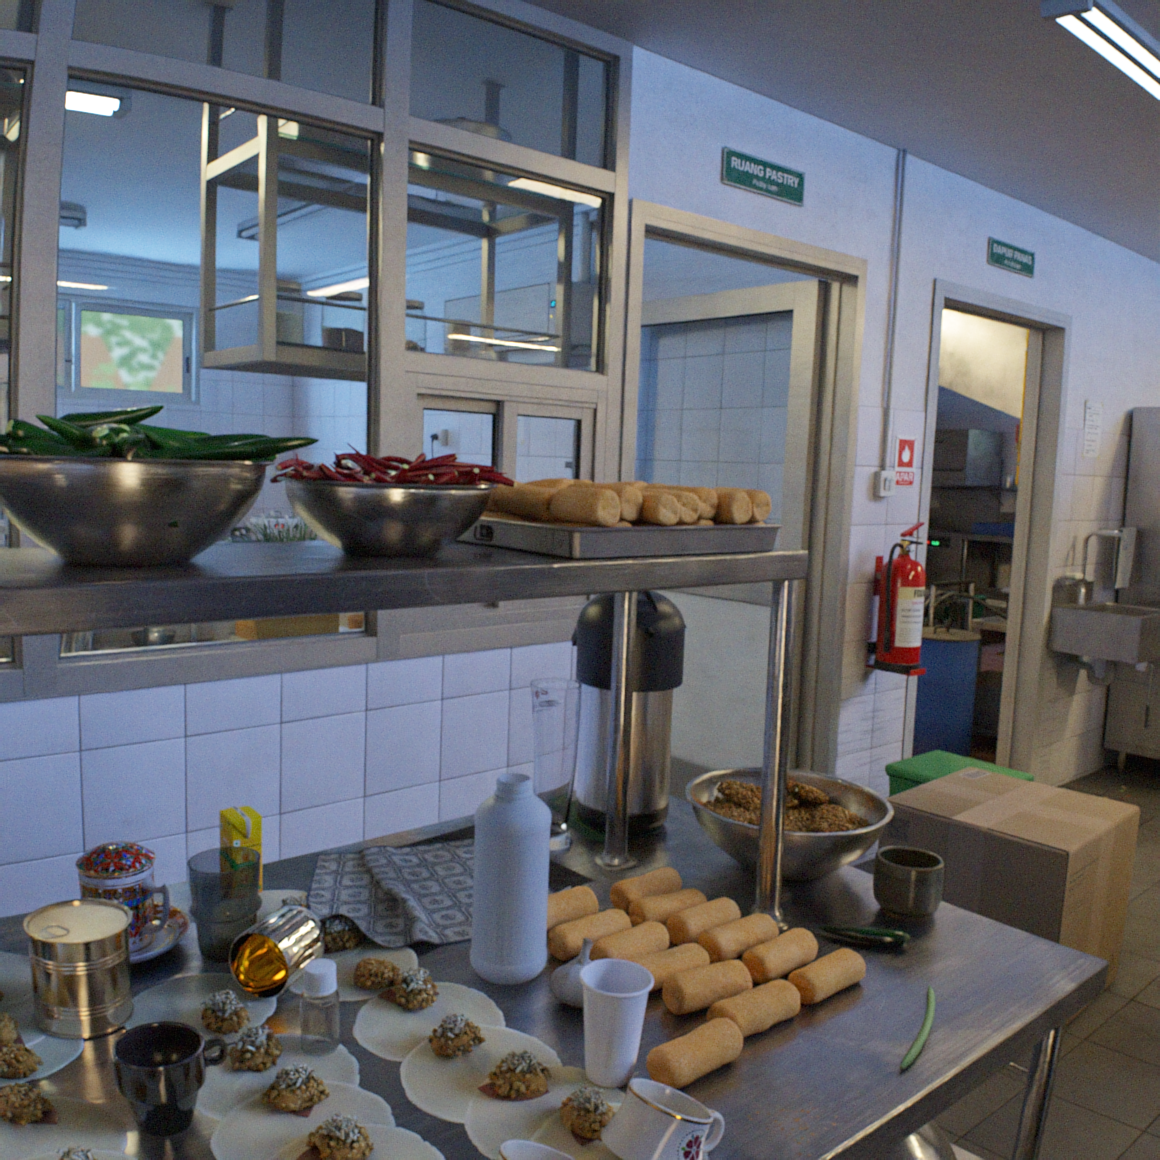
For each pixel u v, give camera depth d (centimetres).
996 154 336.8
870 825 149.1
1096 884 255.6
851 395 333.7
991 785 290.9
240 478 84.7
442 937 122.9
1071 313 428.1
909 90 283.8
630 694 144.6
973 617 813.0
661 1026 105.3
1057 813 267.3
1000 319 407.2
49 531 80.1
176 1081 81.3
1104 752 494.9
